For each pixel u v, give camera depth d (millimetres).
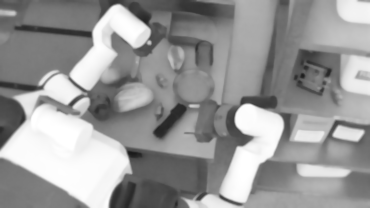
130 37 1389
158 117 1785
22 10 1494
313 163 2016
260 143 1339
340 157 2018
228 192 1287
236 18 2020
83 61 1413
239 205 1295
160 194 1038
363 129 1921
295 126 1923
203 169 1934
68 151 1066
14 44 1964
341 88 1663
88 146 1109
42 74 1898
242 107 1283
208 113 1415
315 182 2366
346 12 1292
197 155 1740
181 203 1108
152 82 1871
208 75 1854
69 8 2035
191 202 1173
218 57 1913
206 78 1862
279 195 2465
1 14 1502
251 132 1283
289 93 1659
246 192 1293
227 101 2665
